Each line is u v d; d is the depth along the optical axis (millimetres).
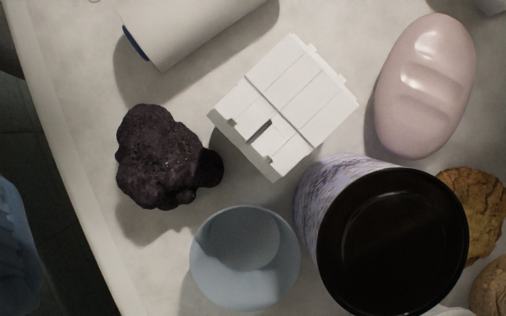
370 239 226
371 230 226
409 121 311
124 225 340
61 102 331
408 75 309
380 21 336
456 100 312
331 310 351
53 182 925
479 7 335
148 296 345
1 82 833
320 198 251
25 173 815
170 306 346
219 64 334
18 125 851
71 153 335
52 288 754
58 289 773
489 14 334
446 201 227
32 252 109
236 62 334
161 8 279
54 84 330
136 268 343
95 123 334
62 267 822
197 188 319
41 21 326
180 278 345
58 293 767
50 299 731
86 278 906
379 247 226
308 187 297
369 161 266
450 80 308
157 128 302
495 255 353
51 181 917
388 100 313
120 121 334
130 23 280
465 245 227
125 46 330
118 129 313
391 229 226
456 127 322
